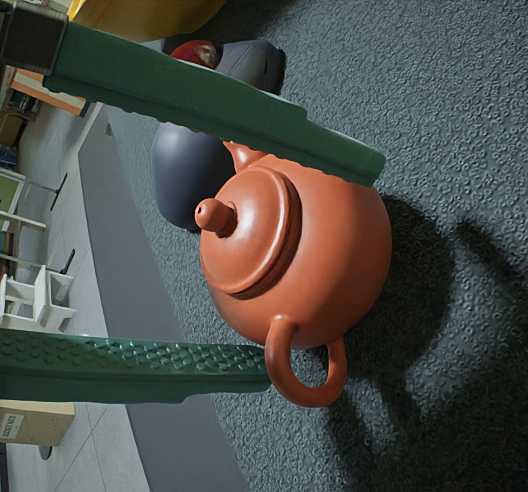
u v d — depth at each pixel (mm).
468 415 130
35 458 2864
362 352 169
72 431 2373
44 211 4442
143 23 330
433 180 165
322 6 253
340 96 218
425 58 182
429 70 179
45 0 3310
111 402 125
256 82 254
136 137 429
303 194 139
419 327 154
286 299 136
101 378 119
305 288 133
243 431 206
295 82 251
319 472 167
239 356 155
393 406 152
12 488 3264
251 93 96
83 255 2924
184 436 1524
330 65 231
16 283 2796
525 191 135
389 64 198
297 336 142
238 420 211
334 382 140
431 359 147
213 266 147
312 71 242
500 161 145
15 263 3485
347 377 171
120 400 126
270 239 134
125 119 478
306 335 142
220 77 91
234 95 94
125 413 1912
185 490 1438
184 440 1518
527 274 128
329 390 135
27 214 5344
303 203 138
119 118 498
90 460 2097
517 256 133
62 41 72
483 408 127
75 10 394
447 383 139
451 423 134
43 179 5061
